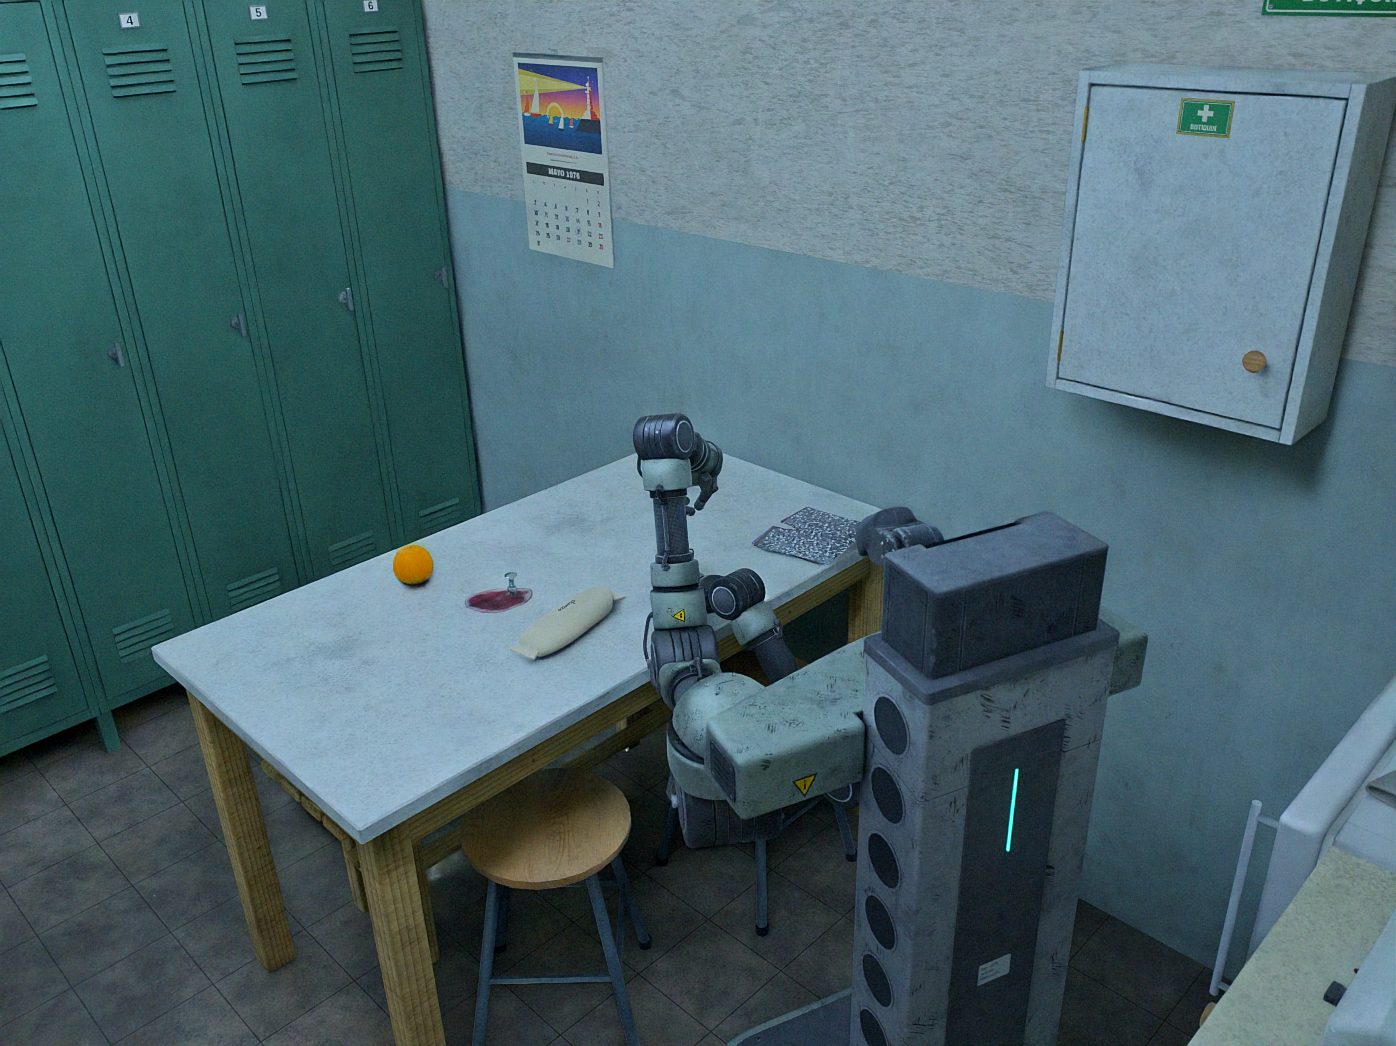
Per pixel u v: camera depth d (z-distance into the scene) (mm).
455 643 2051
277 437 3110
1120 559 2143
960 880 1297
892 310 2322
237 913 2513
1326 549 1872
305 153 2939
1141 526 2091
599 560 2314
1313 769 2012
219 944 2435
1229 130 1634
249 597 3182
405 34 3037
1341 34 1625
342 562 3369
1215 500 1977
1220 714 2103
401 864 1737
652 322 2841
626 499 2566
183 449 2937
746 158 2460
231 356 2956
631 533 2416
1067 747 1288
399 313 3264
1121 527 2120
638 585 2218
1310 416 1744
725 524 2441
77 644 2890
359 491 3340
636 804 2795
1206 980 2278
